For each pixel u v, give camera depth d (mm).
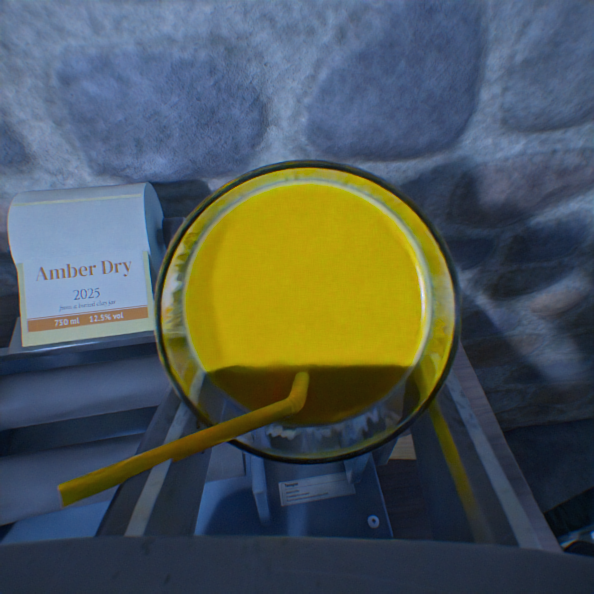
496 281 761
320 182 112
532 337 930
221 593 58
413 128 487
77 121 435
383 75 439
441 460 95
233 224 114
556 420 1374
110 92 412
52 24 385
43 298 383
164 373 374
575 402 1243
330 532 405
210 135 459
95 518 413
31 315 381
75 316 383
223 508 417
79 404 368
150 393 373
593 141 566
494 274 746
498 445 466
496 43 451
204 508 417
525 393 1167
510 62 466
